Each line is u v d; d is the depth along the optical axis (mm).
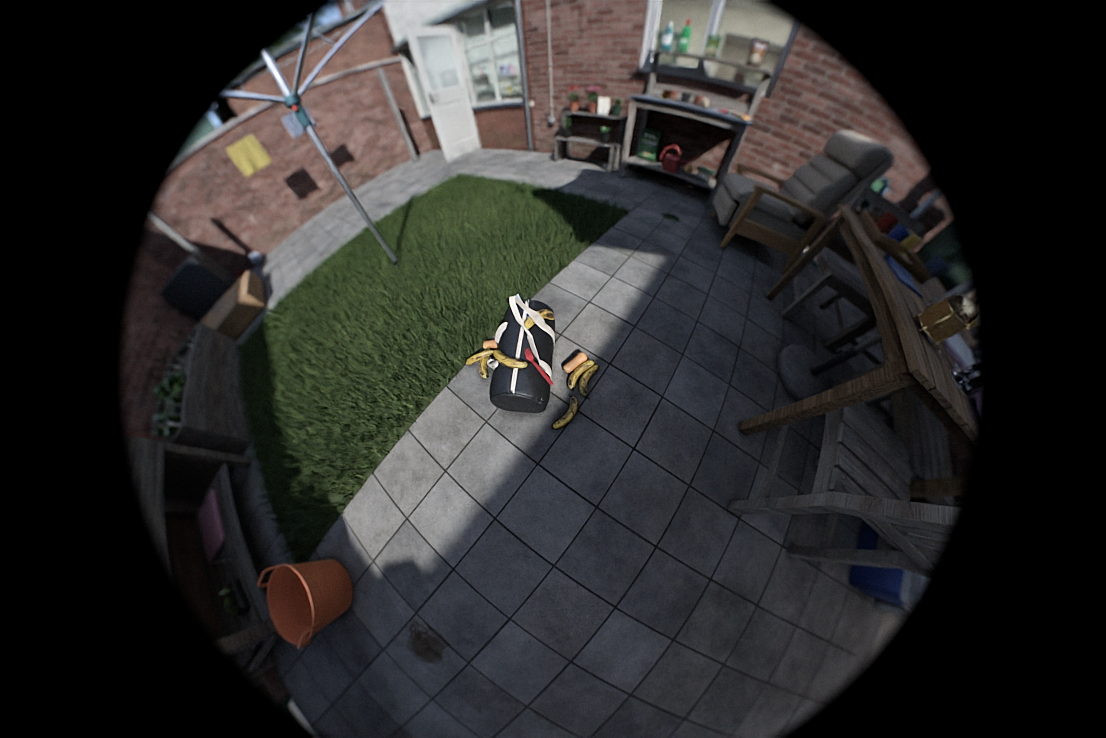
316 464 823
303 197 2390
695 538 702
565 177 2123
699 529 715
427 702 421
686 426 904
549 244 1424
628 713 400
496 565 705
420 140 3350
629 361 1055
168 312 956
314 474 851
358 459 890
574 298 1246
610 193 1888
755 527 683
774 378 971
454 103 2271
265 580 571
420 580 669
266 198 1911
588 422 938
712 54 846
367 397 1035
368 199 2505
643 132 1726
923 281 328
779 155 1210
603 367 1049
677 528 728
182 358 849
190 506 524
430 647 542
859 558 335
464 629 587
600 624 589
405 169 3060
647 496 794
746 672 407
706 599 586
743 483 771
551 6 985
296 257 1990
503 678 495
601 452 881
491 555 722
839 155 641
